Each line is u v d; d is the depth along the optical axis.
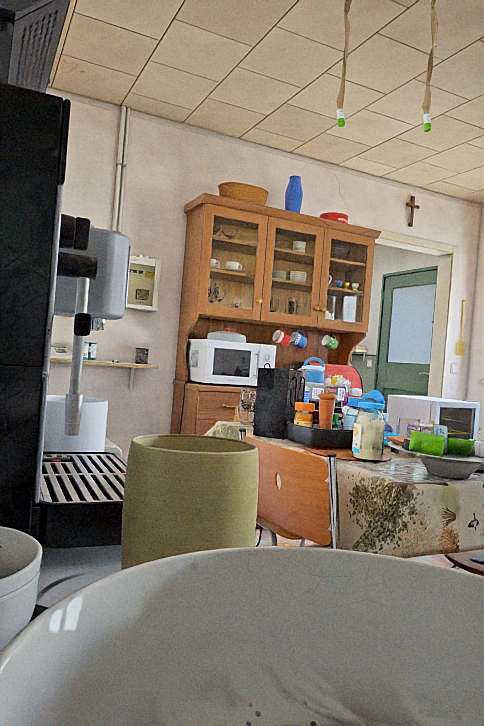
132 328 3.436
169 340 3.543
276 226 3.482
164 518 0.302
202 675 0.199
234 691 0.201
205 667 0.201
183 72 2.883
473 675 0.201
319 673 0.212
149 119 3.427
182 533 0.301
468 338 4.686
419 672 0.208
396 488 1.264
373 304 5.899
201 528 0.302
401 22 2.328
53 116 0.371
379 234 3.817
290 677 0.210
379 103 3.052
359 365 6.042
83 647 0.165
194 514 0.301
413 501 1.274
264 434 1.880
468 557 1.794
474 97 2.903
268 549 0.216
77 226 0.418
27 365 0.371
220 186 3.460
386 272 5.745
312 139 3.612
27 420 0.372
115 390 3.406
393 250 5.670
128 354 3.432
